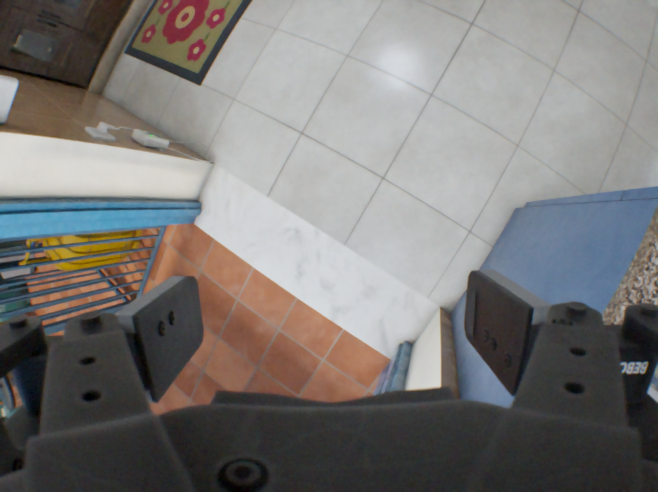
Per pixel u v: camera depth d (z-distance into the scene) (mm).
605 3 834
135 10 1349
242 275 1347
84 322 58
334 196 1219
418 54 1088
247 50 1259
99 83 1458
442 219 1126
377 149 1163
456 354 778
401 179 1151
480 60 1030
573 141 969
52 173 690
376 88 1142
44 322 1856
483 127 1057
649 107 848
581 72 924
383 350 1221
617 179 931
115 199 949
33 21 899
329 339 1272
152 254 1447
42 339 56
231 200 1331
